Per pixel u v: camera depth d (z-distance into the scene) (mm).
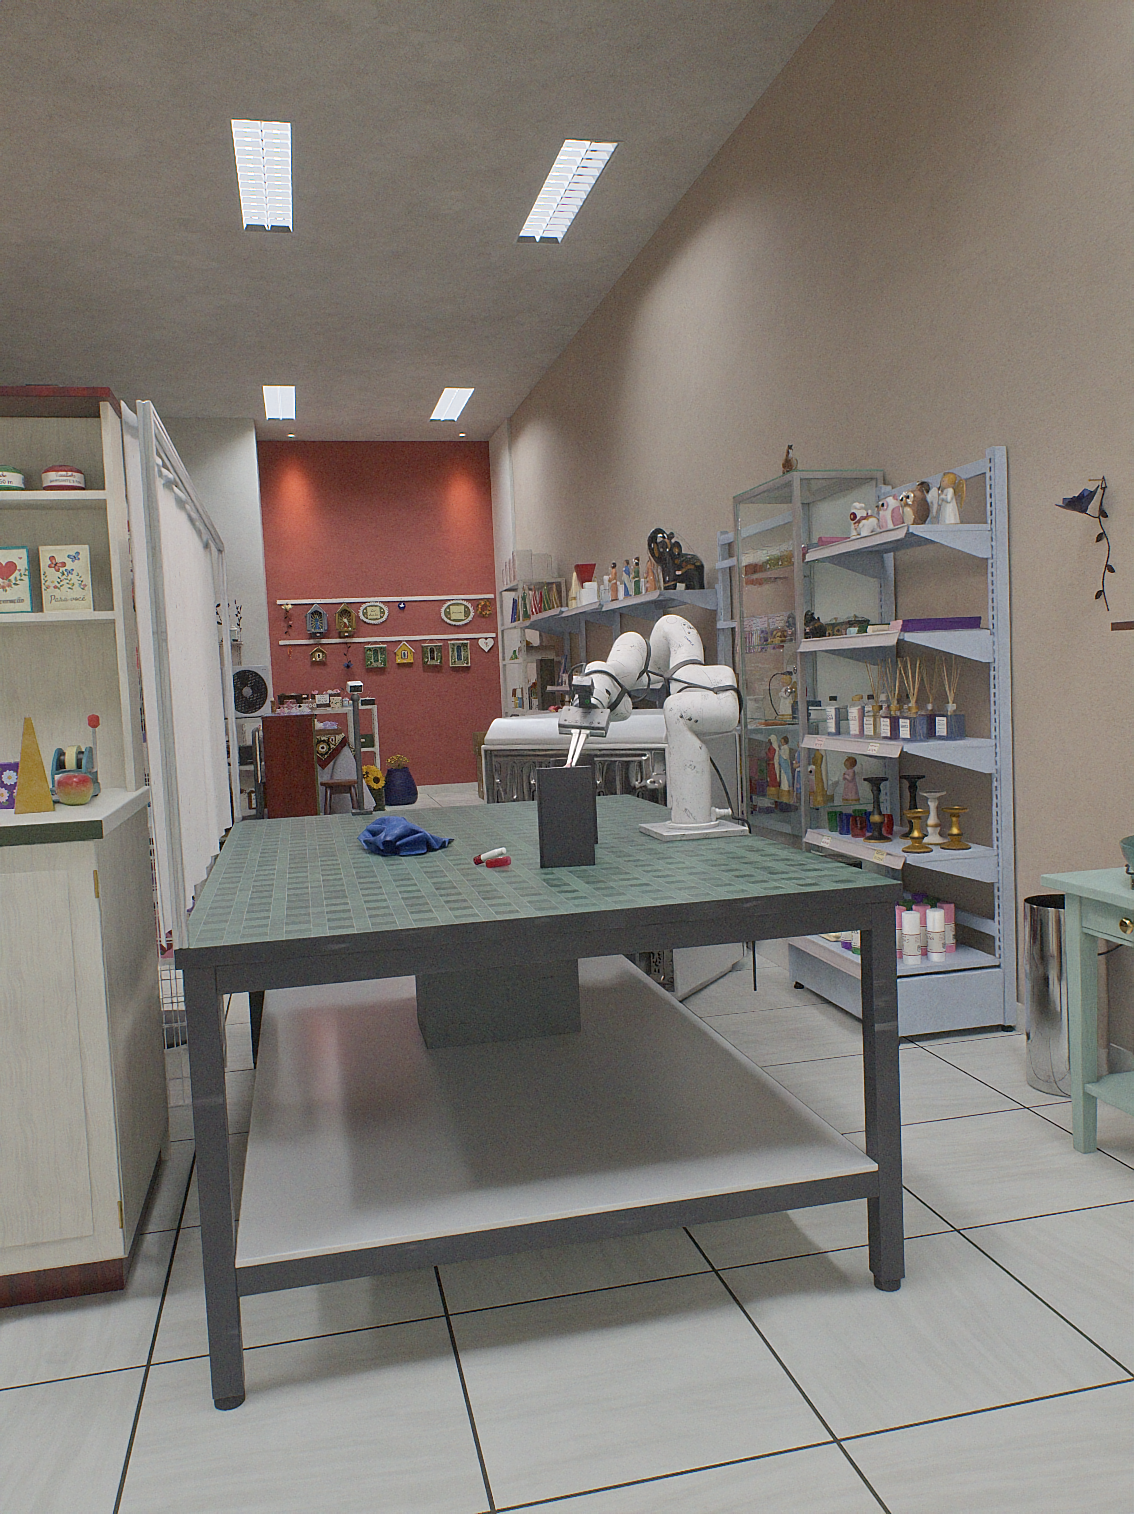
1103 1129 2705
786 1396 1767
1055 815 3219
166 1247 2332
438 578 11541
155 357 8204
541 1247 1895
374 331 7828
